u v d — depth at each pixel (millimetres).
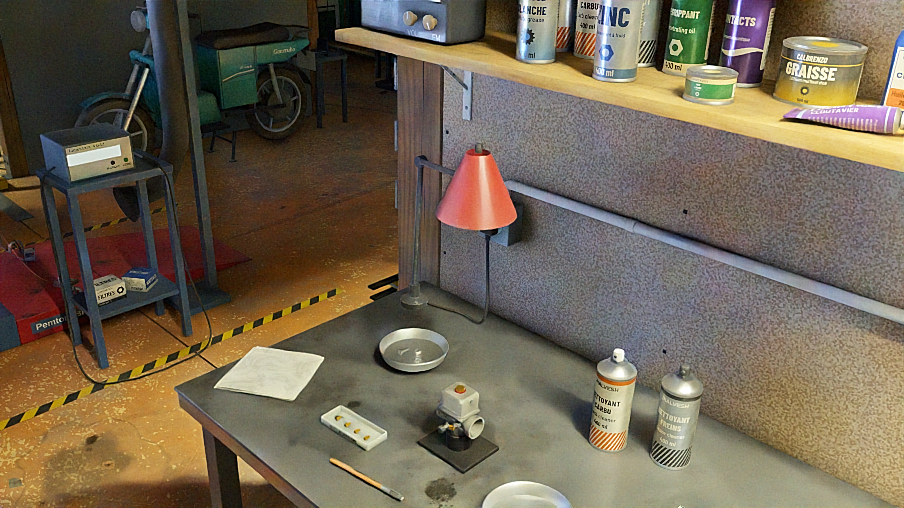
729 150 1310
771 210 1289
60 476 2582
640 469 1347
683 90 1151
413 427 1435
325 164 5428
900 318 1176
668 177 1404
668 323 1493
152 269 3315
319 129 6170
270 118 5715
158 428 2819
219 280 3851
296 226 4462
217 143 5791
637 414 1486
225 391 1520
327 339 1699
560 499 1232
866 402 1271
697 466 1357
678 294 1460
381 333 1727
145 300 3201
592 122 1483
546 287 1685
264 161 5455
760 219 1307
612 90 1141
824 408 1324
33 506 2460
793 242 1279
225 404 1483
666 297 1480
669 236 1415
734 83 1076
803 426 1360
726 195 1337
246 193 4903
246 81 5339
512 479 1317
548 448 1391
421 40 1454
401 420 1452
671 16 1219
